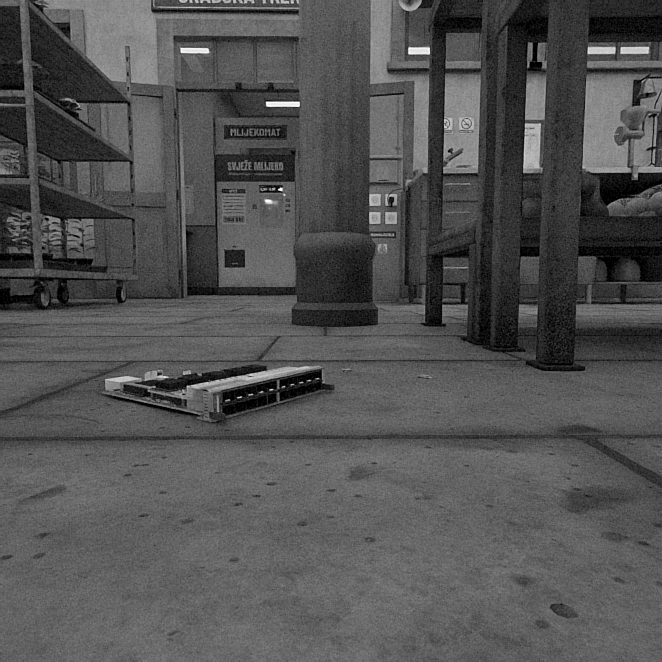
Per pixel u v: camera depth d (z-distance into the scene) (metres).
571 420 0.445
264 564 0.214
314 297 1.520
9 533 0.243
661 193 1.172
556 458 0.346
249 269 7.316
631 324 1.573
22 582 0.202
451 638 0.170
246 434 0.403
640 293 5.269
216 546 0.229
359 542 0.233
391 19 5.041
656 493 0.289
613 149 5.172
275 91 5.150
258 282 7.334
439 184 1.499
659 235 1.031
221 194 7.222
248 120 7.193
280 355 0.868
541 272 0.733
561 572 0.209
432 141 1.488
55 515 0.261
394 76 5.087
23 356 0.861
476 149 5.156
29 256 2.751
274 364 0.767
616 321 1.709
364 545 0.230
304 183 1.543
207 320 1.785
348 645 0.166
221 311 2.447
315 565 0.214
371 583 0.201
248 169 7.194
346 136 1.482
